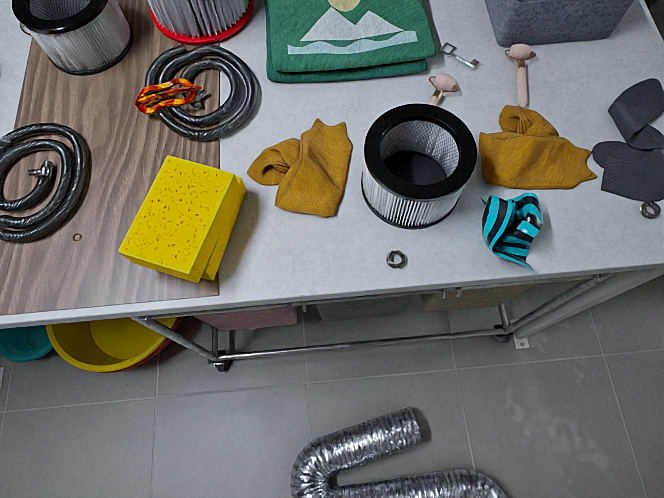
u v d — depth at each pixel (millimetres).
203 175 607
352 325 1419
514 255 642
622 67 764
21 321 624
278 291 632
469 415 1316
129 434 1315
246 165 708
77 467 1285
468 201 678
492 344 1389
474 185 687
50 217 660
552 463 1266
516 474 1258
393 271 640
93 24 710
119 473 1278
